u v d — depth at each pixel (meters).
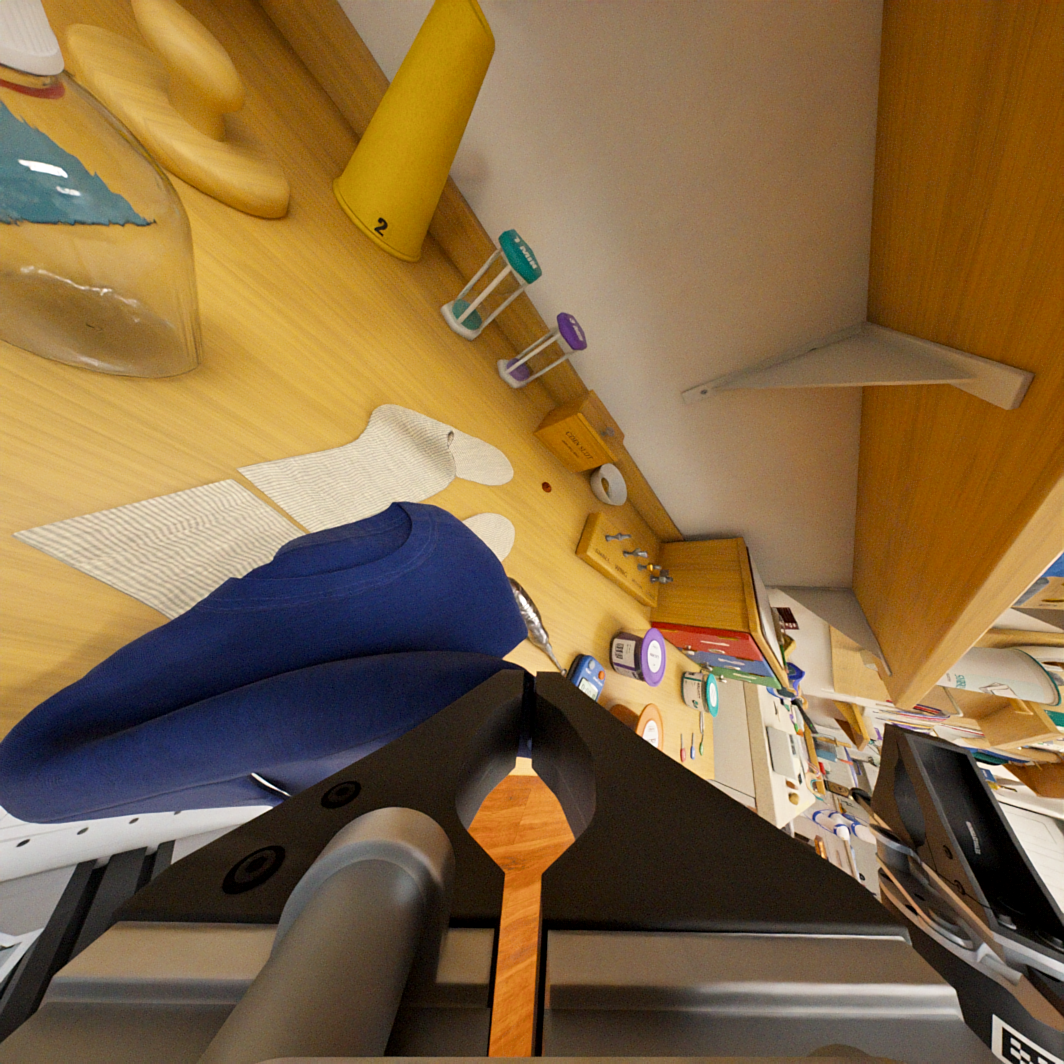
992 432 0.162
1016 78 0.108
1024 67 0.105
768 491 0.468
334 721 0.107
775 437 0.386
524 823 1.091
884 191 0.194
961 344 0.166
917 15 0.139
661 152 0.219
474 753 0.063
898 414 0.252
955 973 0.122
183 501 0.128
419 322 0.257
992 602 0.220
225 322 0.155
